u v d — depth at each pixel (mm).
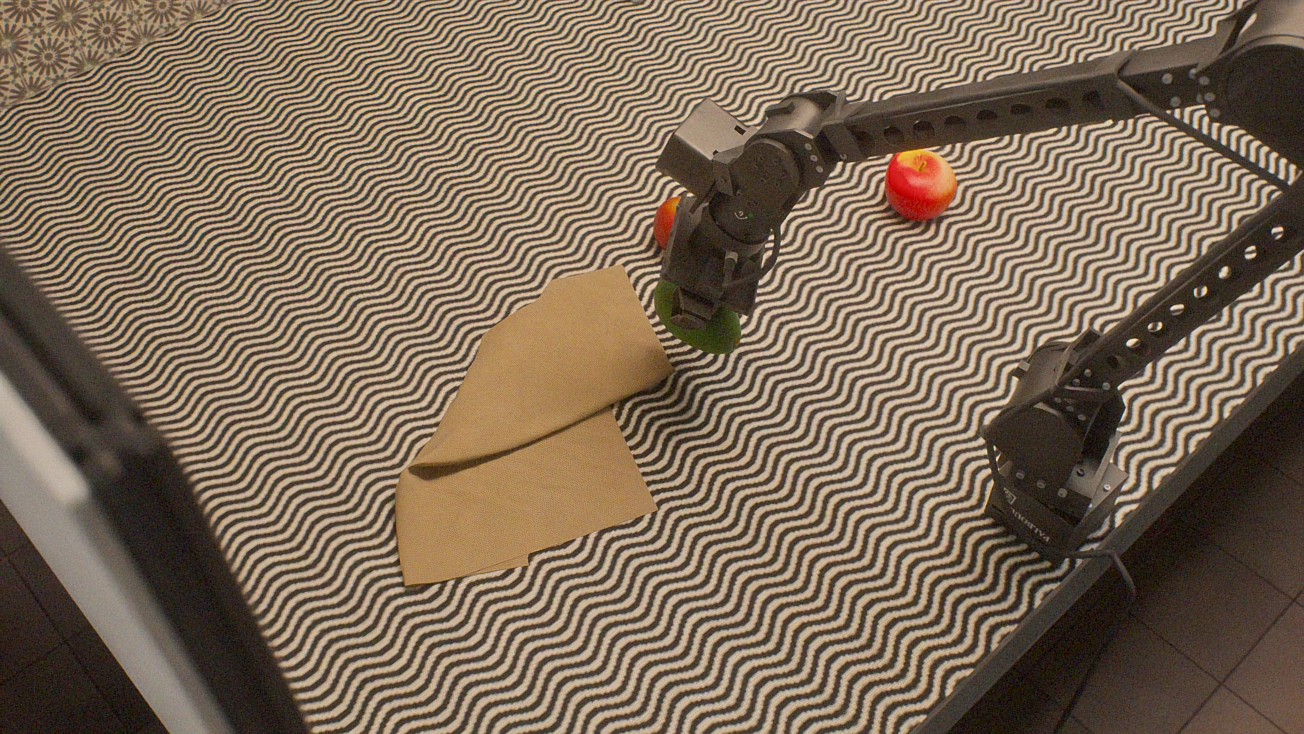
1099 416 1154
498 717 1100
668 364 1323
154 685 523
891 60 1673
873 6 1749
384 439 1289
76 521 274
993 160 1548
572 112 1610
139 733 1837
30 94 1634
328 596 1176
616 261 1445
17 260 314
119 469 275
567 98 1628
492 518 1226
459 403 1291
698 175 1122
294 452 1279
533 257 1450
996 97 907
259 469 1267
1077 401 1067
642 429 1295
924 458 1270
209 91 1642
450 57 1683
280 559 1201
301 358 1357
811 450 1277
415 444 1285
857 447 1279
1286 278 1421
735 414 1306
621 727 1094
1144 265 1435
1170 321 974
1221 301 937
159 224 1488
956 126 988
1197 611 1950
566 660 1134
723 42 1700
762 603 1168
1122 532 1763
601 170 1541
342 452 1279
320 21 1735
